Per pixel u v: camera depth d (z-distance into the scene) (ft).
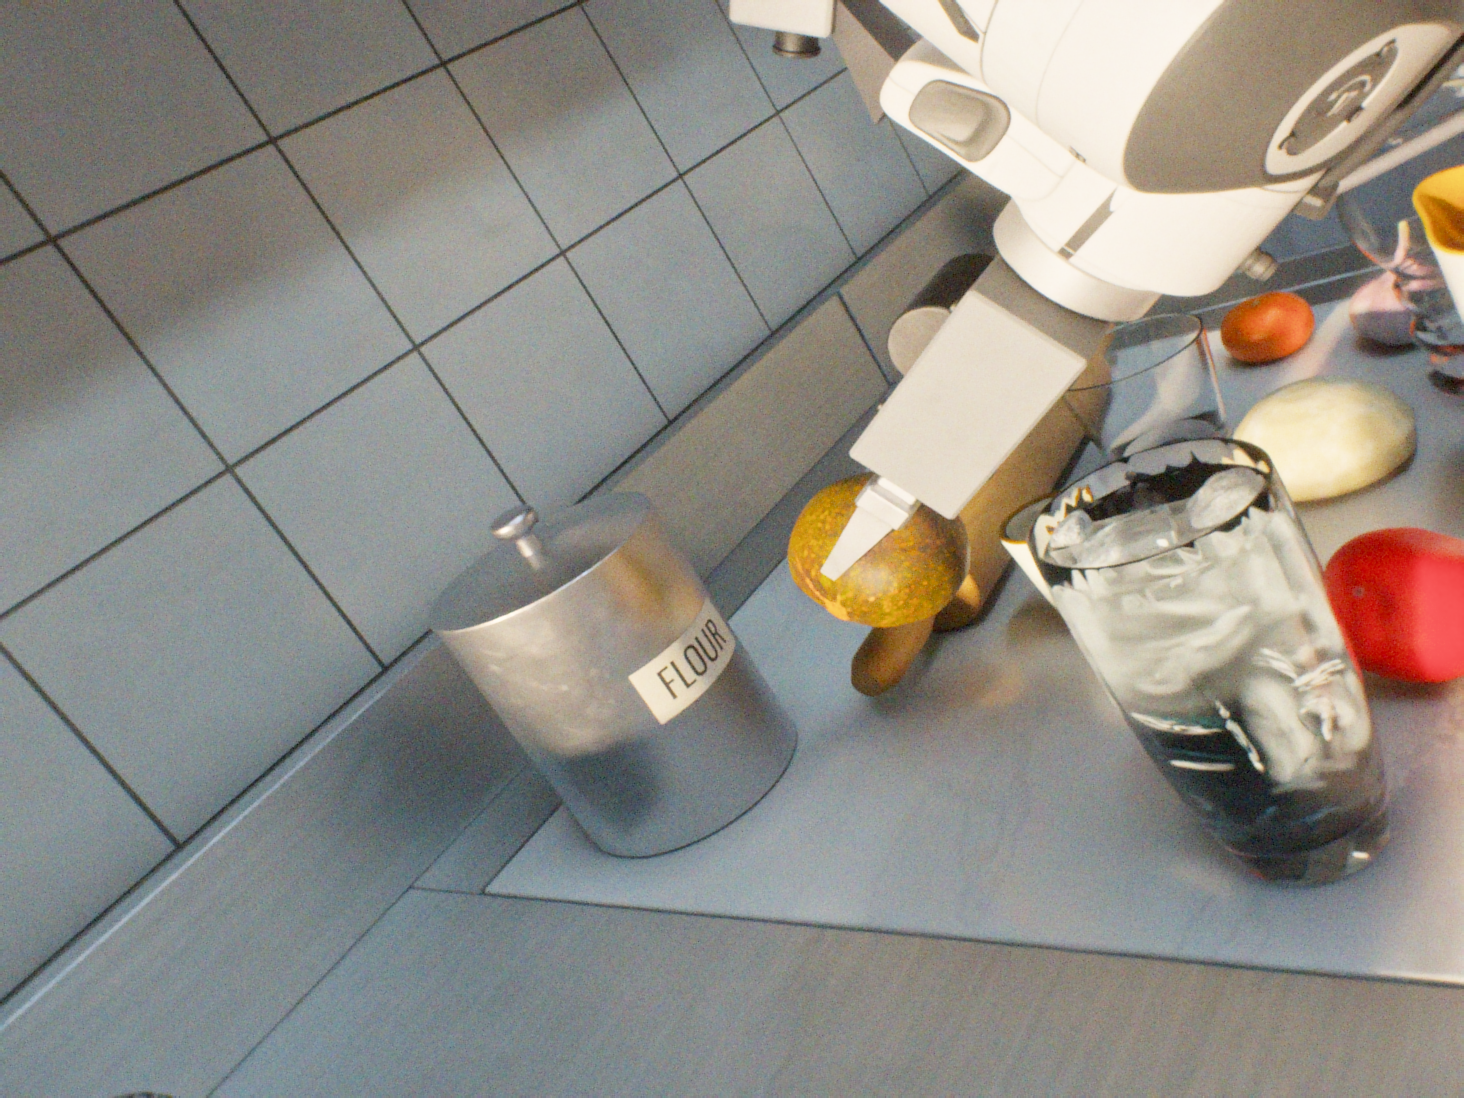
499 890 2.262
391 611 2.571
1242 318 2.669
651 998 1.808
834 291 3.646
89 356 2.239
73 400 2.209
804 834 1.983
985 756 1.944
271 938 2.222
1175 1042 1.349
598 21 3.242
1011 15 1.021
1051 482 2.548
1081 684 1.992
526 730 2.071
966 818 1.835
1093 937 1.529
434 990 2.079
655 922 1.962
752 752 2.115
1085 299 1.460
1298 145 1.054
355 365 2.602
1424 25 0.996
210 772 2.271
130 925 2.067
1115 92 0.990
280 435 2.468
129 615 2.218
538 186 3.016
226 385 2.405
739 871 1.977
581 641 1.966
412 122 2.794
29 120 2.232
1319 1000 1.314
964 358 1.472
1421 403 2.261
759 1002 1.698
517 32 3.048
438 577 2.659
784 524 3.165
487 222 2.894
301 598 2.442
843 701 2.282
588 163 3.139
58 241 2.233
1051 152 1.351
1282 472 2.109
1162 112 0.981
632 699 2.008
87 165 2.289
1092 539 1.372
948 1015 1.527
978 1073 1.432
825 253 3.740
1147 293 1.467
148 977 2.074
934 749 2.022
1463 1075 1.177
